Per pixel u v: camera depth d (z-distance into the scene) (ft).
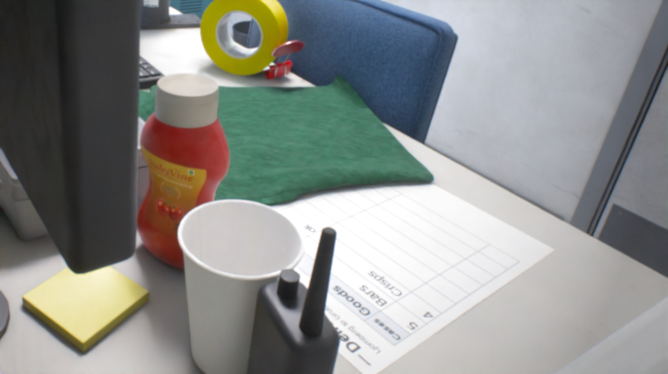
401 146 2.582
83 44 0.624
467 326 1.646
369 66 2.905
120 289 1.655
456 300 1.735
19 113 0.844
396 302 1.715
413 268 1.856
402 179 2.308
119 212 0.745
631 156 5.399
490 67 6.440
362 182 2.264
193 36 3.867
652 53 5.080
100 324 1.535
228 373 1.416
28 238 1.867
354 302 1.706
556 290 1.803
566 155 5.896
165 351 1.508
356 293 1.740
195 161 1.576
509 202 2.242
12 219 1.889
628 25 5.222
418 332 1.614
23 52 0.760
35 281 1.713
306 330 1.090
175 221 1.704
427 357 1.538
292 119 2.770
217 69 3.346
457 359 1.537
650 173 5.290
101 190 0.716
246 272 1.542
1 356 1.466
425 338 1.596
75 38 0.618
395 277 1.813
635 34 5.188
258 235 1.496
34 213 1.827
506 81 6.308
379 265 1.861
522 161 6.311
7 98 0.898
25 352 1.481
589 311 1.727
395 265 1.865
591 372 0.803
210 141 1.577
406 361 1.522
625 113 5.344
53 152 0.718
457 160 7.021
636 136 5.369
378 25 2.852
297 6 3.331
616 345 0.852
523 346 1.590
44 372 1.430
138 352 1.501
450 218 2.121
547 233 2.072
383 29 2.830
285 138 2.590
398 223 2.073
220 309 1.302
